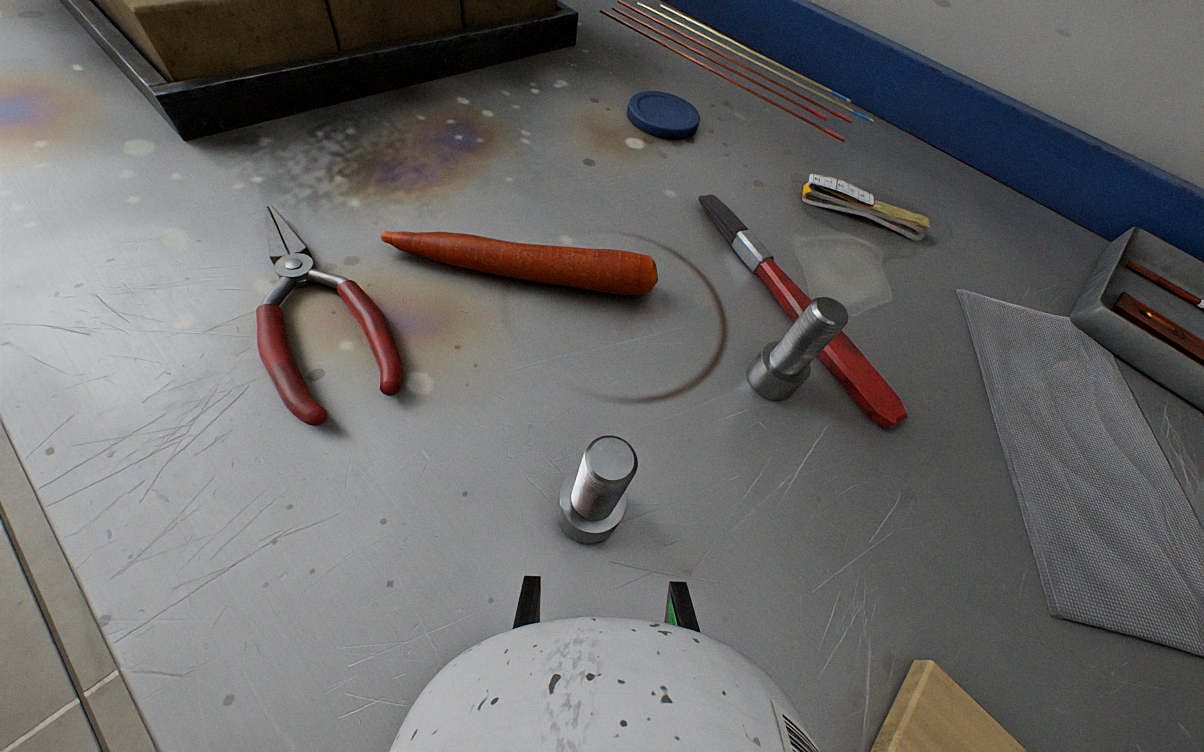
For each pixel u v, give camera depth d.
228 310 0.239
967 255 0.383
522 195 0.331
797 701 0.182
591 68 0.462
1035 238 0.417
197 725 0.150
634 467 0.158
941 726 0.175
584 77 0.449
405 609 0.178
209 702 0.154
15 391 0.199
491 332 0.258
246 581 0.174
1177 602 0.230
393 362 0.224
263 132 0.323
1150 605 0.226
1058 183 0.438
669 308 0.292
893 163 0.454
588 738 0.057
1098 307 0.329
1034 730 0.190
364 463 0.206
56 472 0.184
